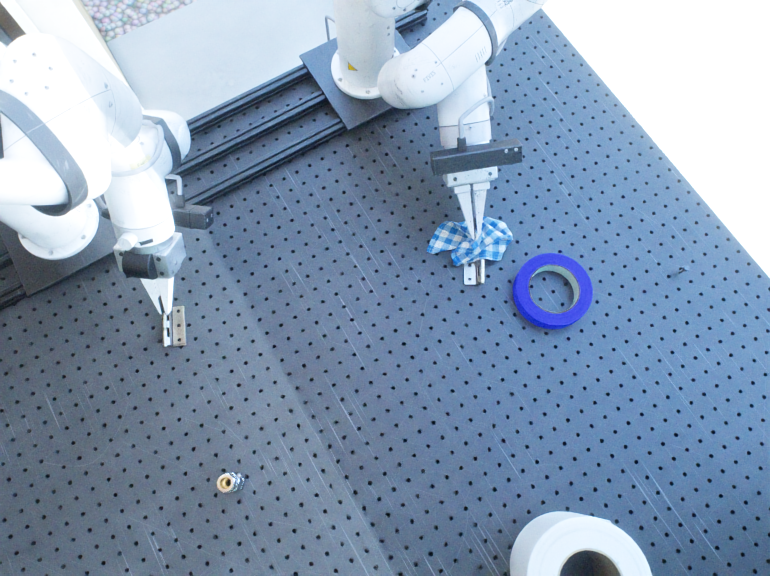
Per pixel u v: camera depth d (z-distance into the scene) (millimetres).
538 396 878
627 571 709
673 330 915
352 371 890
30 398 880
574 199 976
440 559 811
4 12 1827
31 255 921
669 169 996
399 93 763
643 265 940
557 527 725
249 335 908
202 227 832
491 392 880
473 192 885
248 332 909
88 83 504
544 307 920
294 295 927
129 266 768
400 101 786
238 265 943
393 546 816
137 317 917
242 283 933
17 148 485
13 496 839
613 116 1024
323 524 825
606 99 1034
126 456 854
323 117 1025
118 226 740
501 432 862
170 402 877
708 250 948
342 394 880
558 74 1050
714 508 830
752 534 819
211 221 849
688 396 877
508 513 829
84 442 860
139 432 864
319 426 866
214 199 978
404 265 942
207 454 854
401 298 925
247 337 907
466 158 789
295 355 898
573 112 1027
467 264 936
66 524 831
